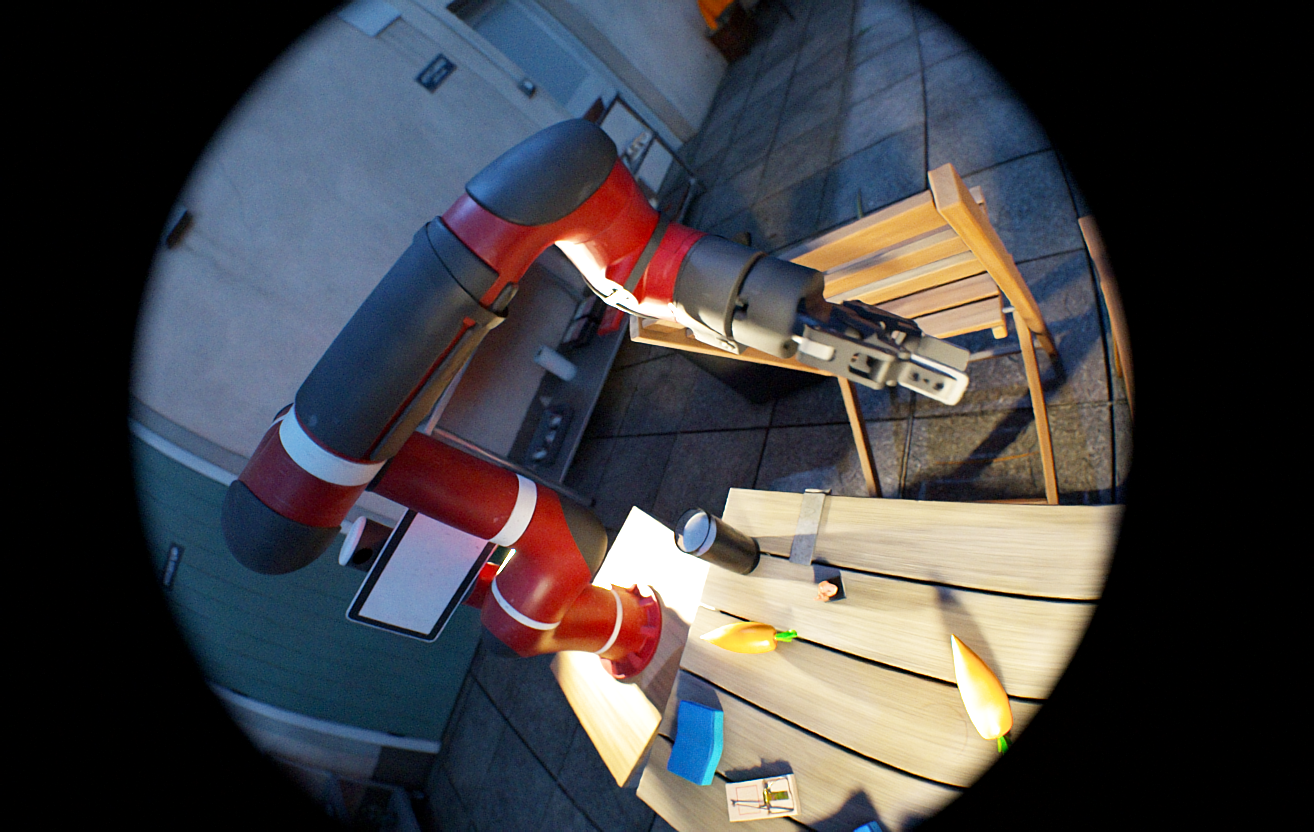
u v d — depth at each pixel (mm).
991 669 368
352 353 298
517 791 1542
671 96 3579
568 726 1530
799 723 509
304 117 1949
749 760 529
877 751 429
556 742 1532
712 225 2623
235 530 326
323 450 313
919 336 328
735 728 566
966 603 440
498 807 1568
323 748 1792
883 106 1874
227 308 1746
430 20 2358
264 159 1838
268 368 1842
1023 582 405
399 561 676
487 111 2571
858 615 525
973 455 972
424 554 689
